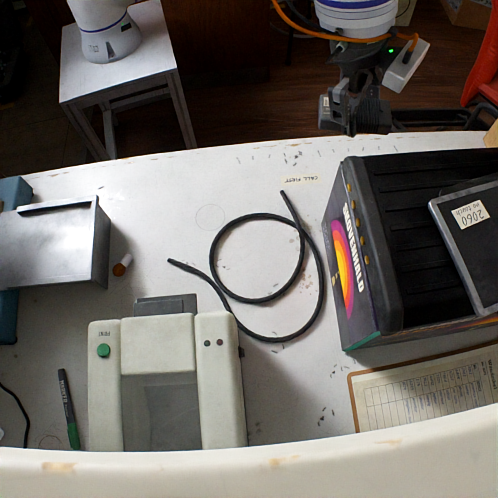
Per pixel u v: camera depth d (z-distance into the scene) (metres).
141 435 0.493
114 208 0.723
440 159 0.453
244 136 1.661
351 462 0.053
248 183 0.729
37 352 0.624
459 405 0.556
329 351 0.608
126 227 0.706
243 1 1.339
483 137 0.746
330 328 0.622
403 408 0.562
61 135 1.728
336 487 0.051
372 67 0.442
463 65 1.810
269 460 0.054
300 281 0.654
